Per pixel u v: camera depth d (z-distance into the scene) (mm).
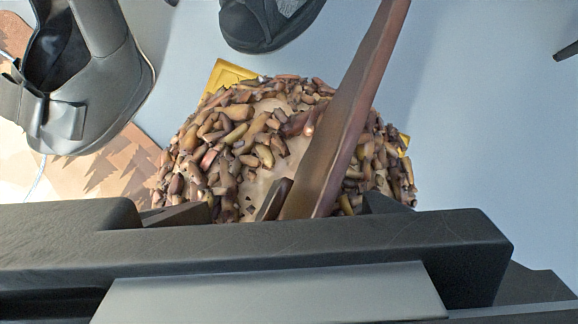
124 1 292
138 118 284
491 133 271
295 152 111
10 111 218
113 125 260
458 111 274
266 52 272
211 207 104
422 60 278
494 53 276
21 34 291
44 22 231
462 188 269
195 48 287
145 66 257
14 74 221
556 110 271
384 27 54
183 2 290
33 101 201
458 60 277
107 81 228
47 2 225
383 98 277
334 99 82
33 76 249
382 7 63
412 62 278
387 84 278
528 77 274
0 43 291
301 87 124
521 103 272
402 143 133
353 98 56
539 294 59
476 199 268
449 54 278
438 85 276
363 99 52
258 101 124
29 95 201
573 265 261
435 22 280
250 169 109
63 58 262
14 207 52
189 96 284
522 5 278
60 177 280
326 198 51
